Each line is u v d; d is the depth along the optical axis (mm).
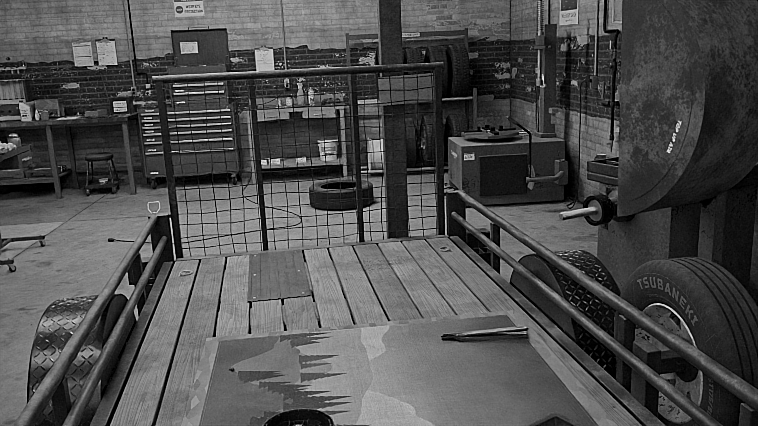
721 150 2665
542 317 2677
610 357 2448
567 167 6375
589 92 6168
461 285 3077
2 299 4528
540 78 6165
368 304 2896
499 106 8746
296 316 2799
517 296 2911
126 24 8091
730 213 3518
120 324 2419
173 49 8156
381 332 2570
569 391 2075
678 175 2666
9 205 7577
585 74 6237
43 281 4868
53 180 7781
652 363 1962
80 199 7734
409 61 7875
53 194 8102
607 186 3681
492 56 8591
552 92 6605
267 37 8293
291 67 8400
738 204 3533
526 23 7876
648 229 3464
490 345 2418
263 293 3075
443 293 2988
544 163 6471
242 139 8547
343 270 3359
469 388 2121
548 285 2642
